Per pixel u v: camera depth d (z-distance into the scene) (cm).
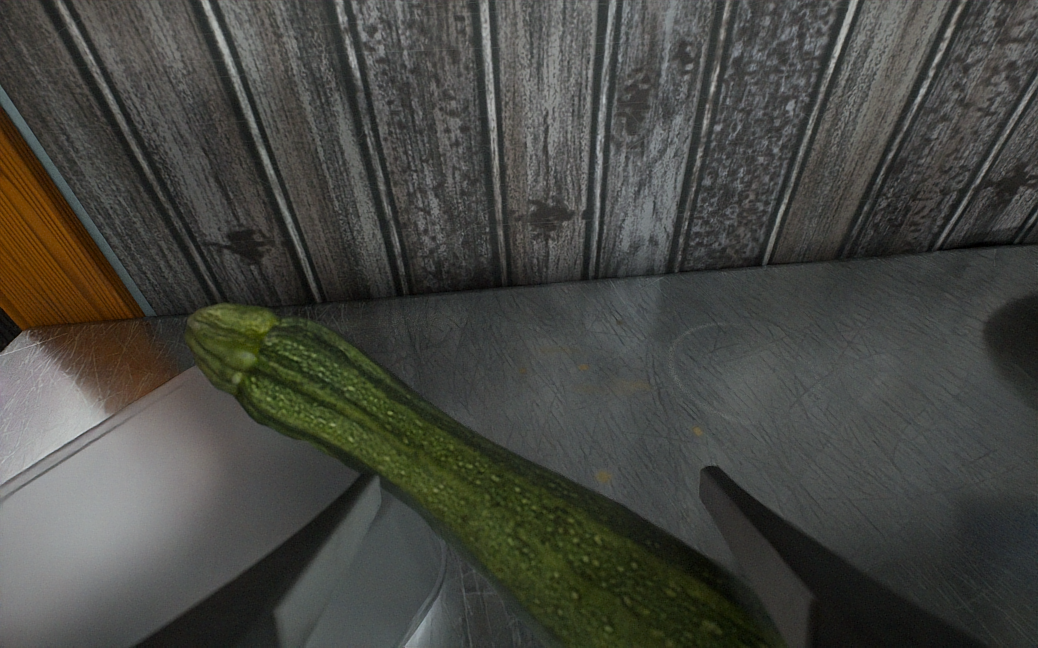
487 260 48.0
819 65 39.2
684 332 41.9
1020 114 43.2
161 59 34.5
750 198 46.2
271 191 41.4
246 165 39.8
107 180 39.4
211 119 37.4
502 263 48.4
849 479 30.9
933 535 28.1
